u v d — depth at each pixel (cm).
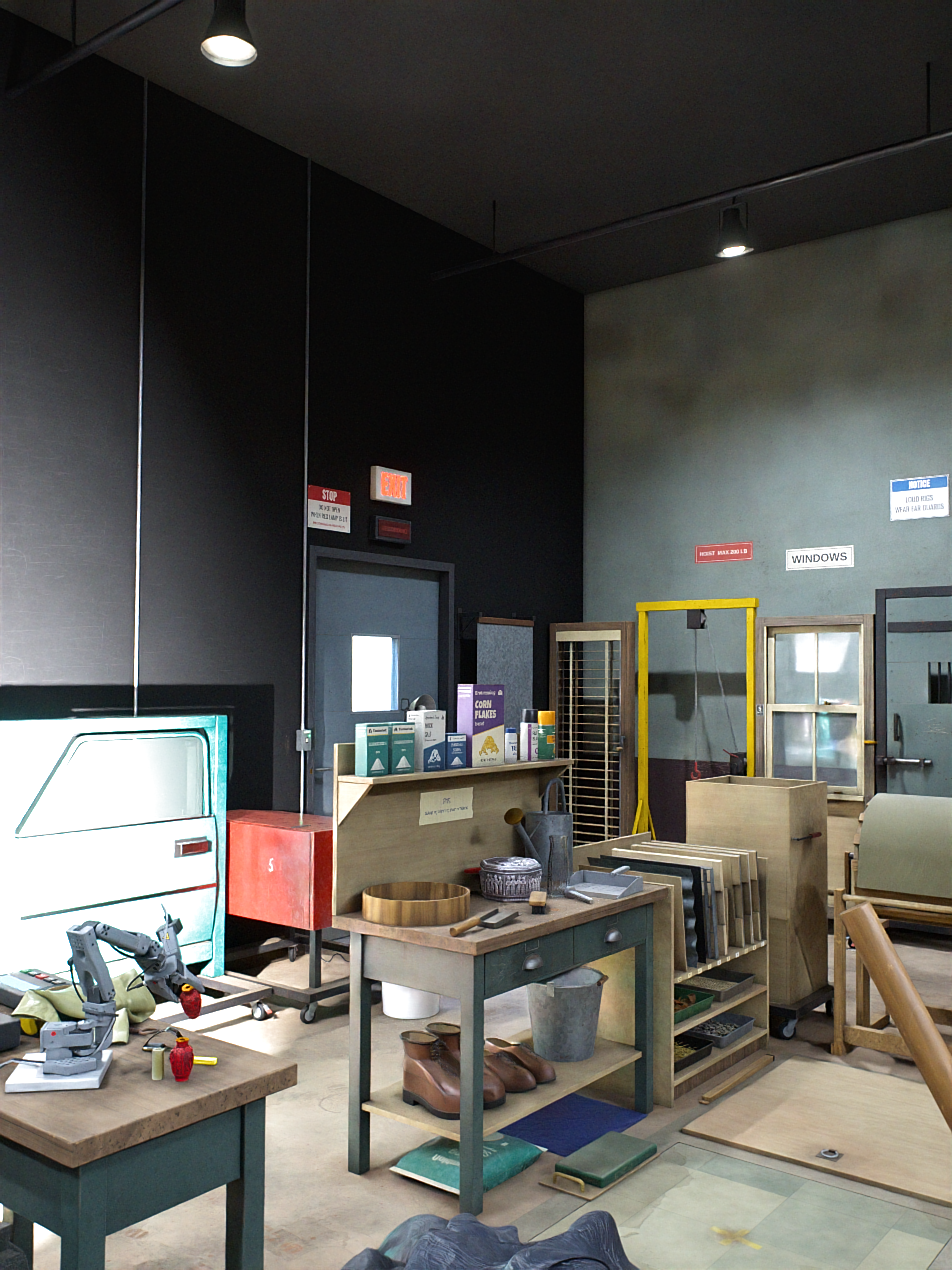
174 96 577.3
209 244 593.3
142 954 209.8
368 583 696.4
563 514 850.1
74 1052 201.6
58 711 520.7
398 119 603.3
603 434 862.8
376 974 354.9
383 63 548.4
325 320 658.6
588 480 869.9
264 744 617.1
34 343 514.3
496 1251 151.1
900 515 723.8
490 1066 371.3
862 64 546.7
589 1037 399.2
